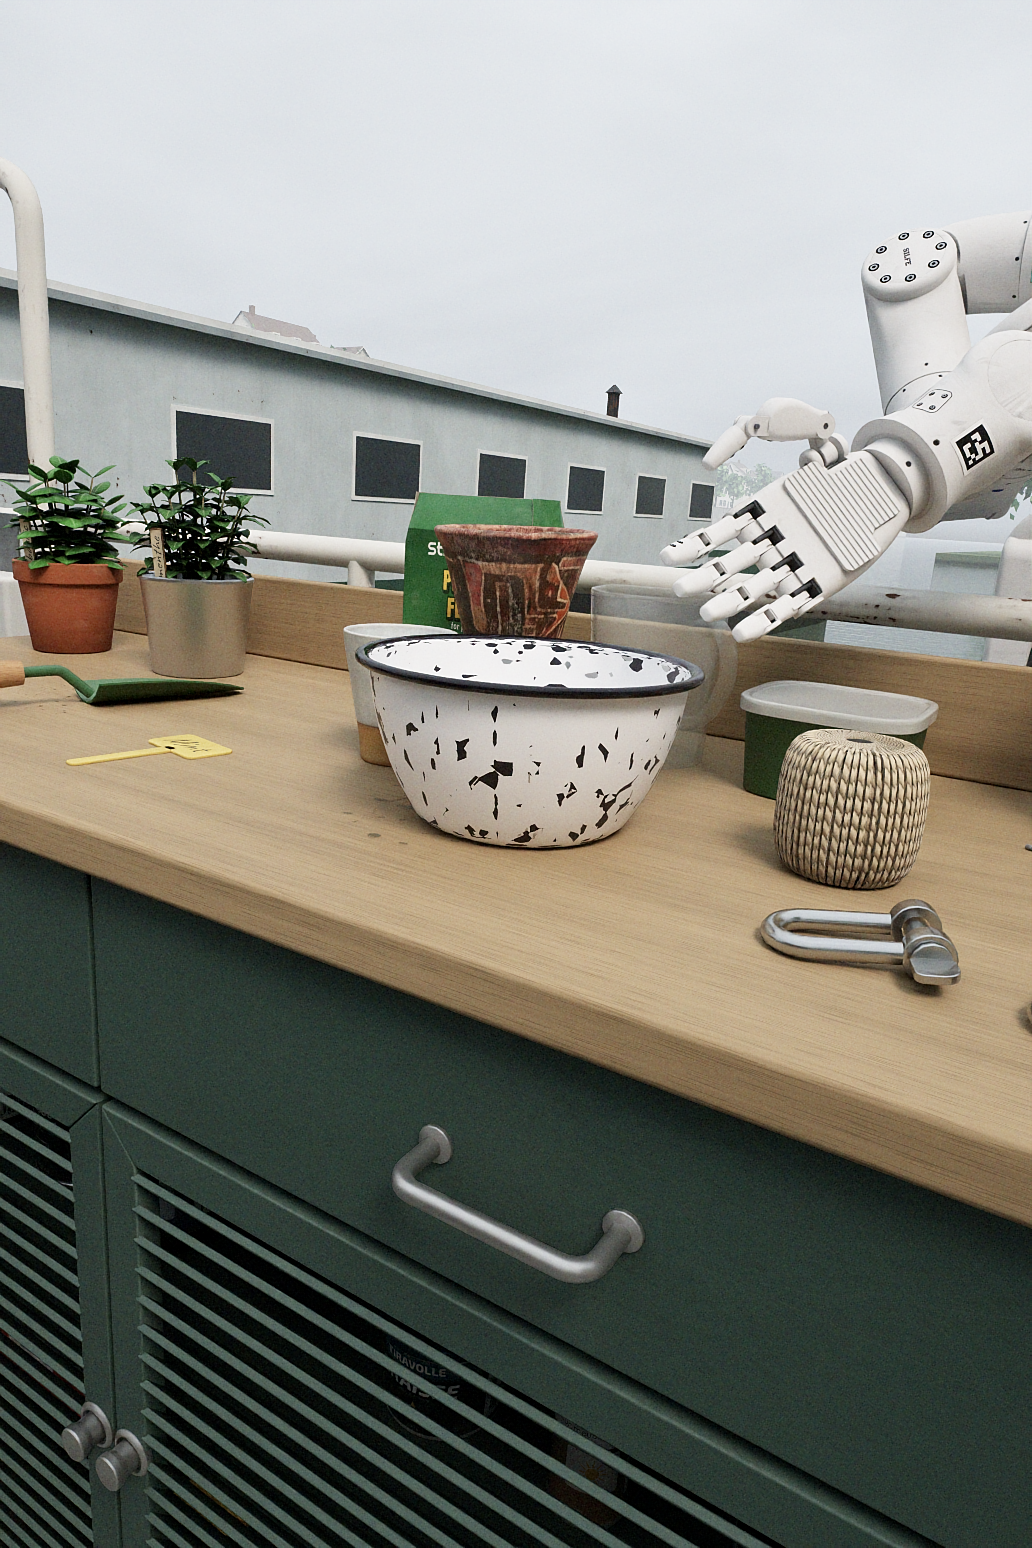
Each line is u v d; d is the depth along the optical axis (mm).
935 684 752
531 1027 400
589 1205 421
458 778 515
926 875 541
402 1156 475
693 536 593
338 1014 481
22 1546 794
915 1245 347
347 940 447
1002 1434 343
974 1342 343
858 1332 365
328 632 1065
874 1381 365
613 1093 404
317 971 483
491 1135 443
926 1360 353
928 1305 349
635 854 546
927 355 1008
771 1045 355
